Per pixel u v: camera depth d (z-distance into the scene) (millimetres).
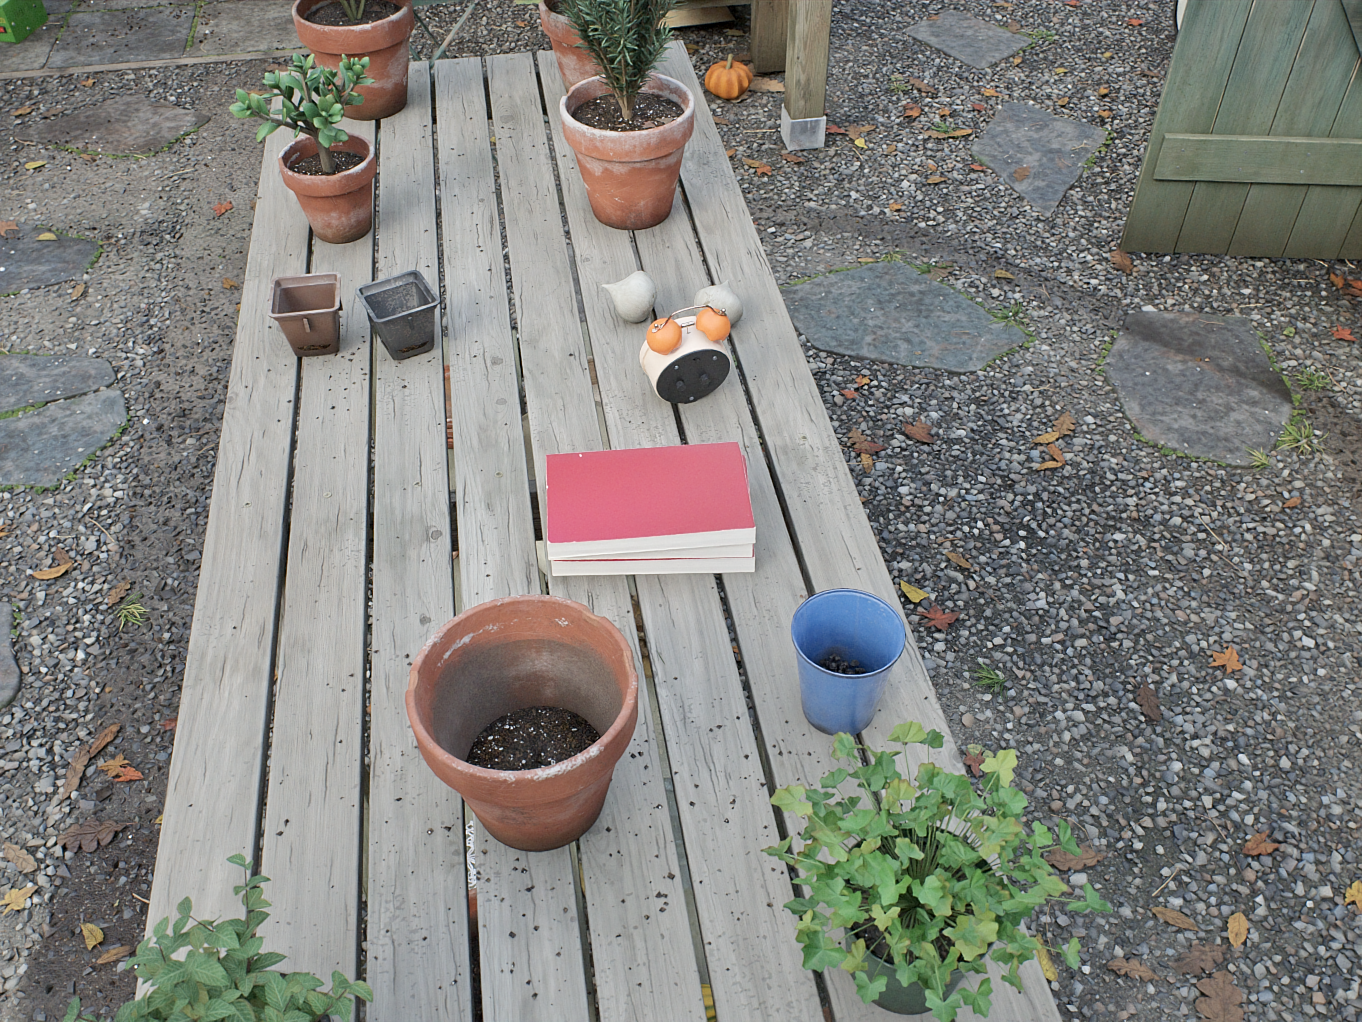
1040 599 2118
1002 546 2211
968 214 2996
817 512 1136
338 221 1438
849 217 2990
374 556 1103
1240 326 2655
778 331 1335
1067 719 1942
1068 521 2248
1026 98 3431
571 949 839
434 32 3770
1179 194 2716
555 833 864
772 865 882
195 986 653
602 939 844
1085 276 2795
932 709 978
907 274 2808
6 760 1902
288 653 1024
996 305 2735
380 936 847
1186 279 2786
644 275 1322
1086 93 3434
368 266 1432
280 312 1284
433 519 1135
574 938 844
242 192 3102
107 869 1768
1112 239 2914
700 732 964
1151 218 2763
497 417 1237
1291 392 2504
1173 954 1665
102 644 2066
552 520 1065
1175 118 2595
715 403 1249
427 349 1309
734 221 1494
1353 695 1969
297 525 1131
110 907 1726
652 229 1483
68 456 2394
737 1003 811
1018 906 695
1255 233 2769
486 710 913
